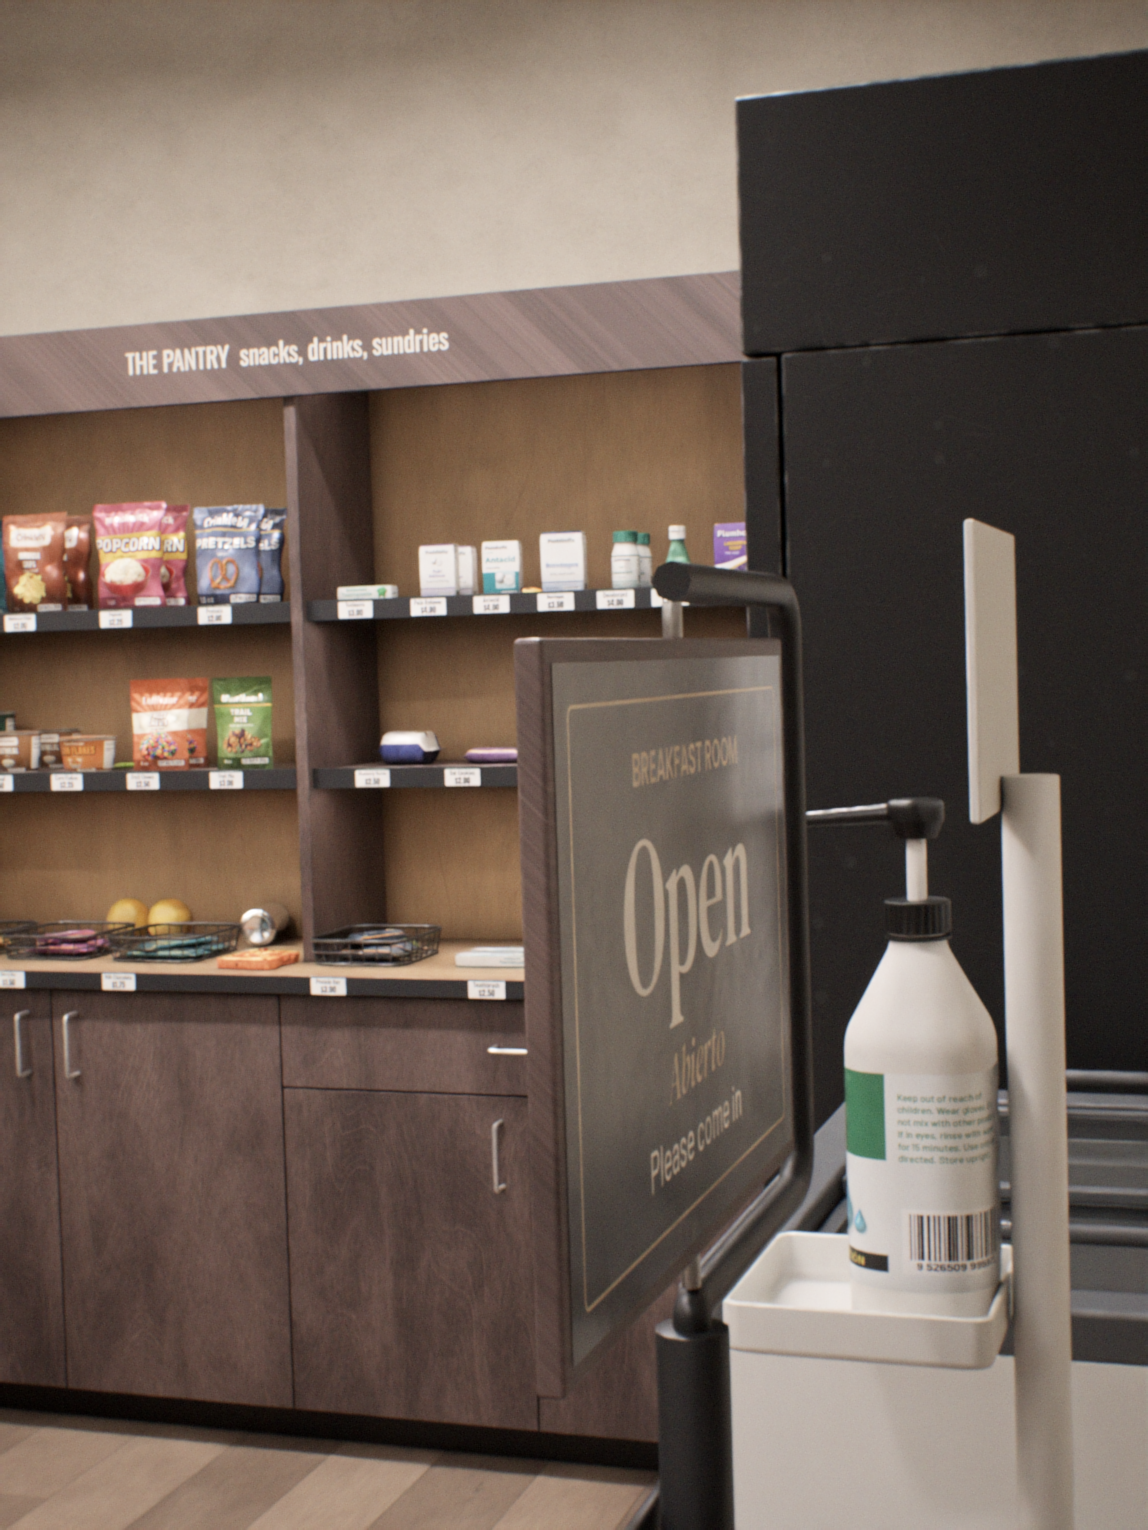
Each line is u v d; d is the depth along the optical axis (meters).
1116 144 2.165
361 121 3.757
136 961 3.580
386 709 3.783
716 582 0.846
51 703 4.002
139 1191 3.513
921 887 1.203
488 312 3.342
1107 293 2.176
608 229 3.623
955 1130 1.169
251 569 3.593
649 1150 0.753
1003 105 2.199
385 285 3.759
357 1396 3.405
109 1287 3.541
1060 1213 1.184
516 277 3.680
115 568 3.656
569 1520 3.164
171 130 3.877
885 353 2.252
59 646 3.990
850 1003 2.302
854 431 2.267
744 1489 1.481
